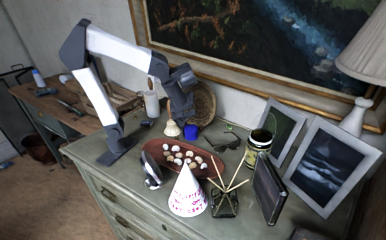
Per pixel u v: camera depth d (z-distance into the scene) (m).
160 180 0.765
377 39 0.509
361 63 0.539
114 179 0.840
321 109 0.885
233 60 0.993
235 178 0.870
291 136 0.835
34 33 1.823
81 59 0.647
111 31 1.328
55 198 2.002
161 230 0.903
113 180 0.840
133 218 1.032
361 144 0.606
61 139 2.127
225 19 0.908
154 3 1.041
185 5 0.965
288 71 0.892
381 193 0.702
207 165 0.900
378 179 0.833
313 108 0.895
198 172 0.870
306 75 0.865
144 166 0.736
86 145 0.972
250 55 0.938
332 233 0.716
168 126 1.029
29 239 1.720
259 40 0.883
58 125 1.608
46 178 2.165
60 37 1.654
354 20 0.695
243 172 0.896
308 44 0.800
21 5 1.688
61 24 1.555
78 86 1.608
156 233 0.982
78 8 1.367
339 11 0.702
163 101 1.275
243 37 0.910
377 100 0.772
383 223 0.540
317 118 0.691
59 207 1.937
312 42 0.790
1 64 1.980
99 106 0.776
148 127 1.088
